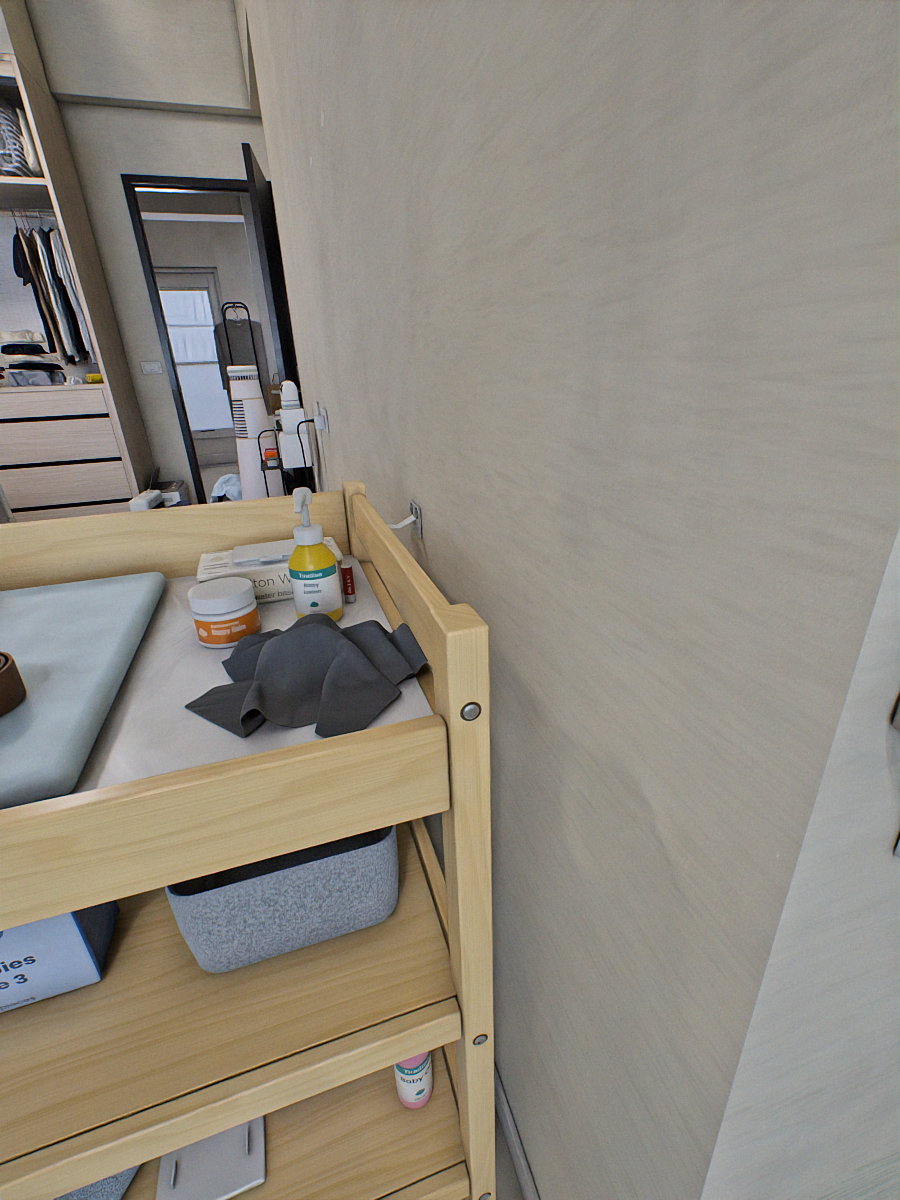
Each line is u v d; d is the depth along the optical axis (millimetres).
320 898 586
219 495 3224
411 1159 705
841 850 240
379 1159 707
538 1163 722
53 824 348
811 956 270
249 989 582
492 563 530
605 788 383
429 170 528
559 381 356
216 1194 679
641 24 244
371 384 988
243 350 5323
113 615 641
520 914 624
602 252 293
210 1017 559
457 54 428
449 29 436
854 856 245
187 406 6579
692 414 249
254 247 4424
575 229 314
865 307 173
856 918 269
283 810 396
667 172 242
